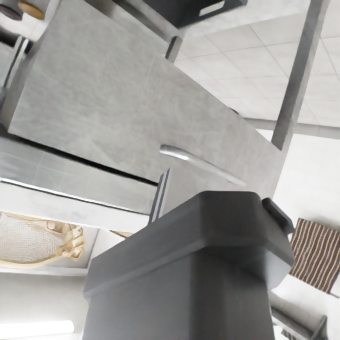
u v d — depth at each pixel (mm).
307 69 597
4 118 436
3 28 2210
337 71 1160
